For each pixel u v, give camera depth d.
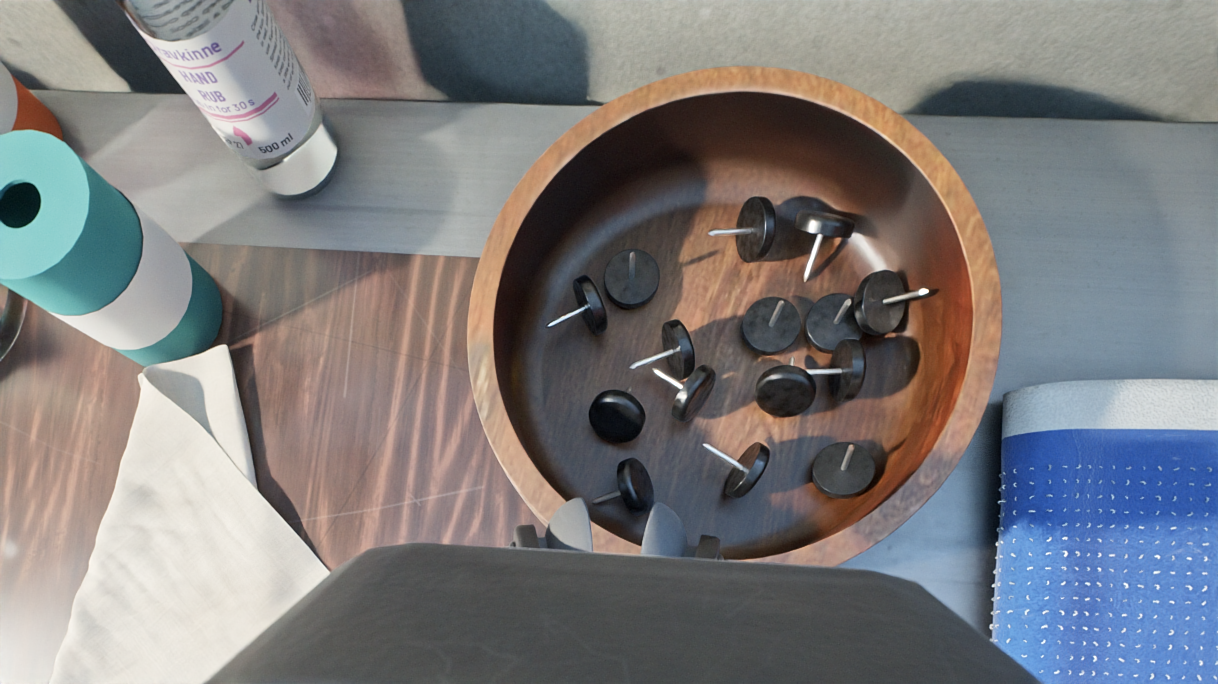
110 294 0.347
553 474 0.381
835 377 0.360
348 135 0.421
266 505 0.407
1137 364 0.371
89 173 0.321
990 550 0.374
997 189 0.382
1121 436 0.348
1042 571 0.341
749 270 0.379
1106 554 0.347
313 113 0.381
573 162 0.332
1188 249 0.370
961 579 0.375
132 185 0.435
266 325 0.420
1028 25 0.371
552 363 0.387
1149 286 0.372
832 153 0.341
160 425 0.414
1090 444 0.345
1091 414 0.345
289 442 0.416
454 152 0.414
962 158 0.384
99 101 0.439
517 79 0.444
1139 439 0.348
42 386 0.434
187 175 0.431
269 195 0.425
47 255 0.316
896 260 0.358
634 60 0.420
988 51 0.389
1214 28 0.361
